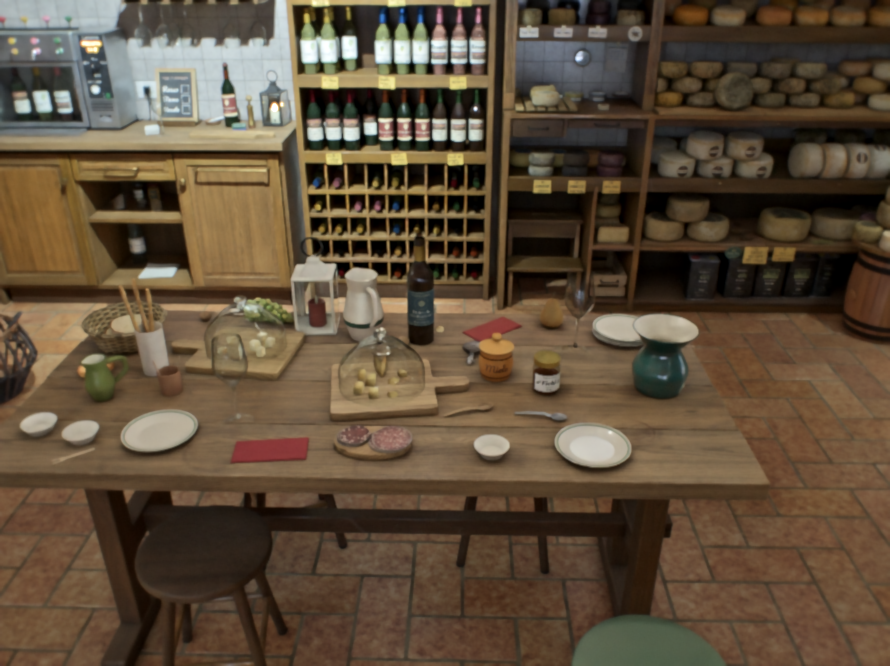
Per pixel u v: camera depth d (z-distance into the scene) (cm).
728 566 240.0
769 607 225.0
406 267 433.0
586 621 220.7
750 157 371.2
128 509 212.8
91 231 396.4
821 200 421.8
